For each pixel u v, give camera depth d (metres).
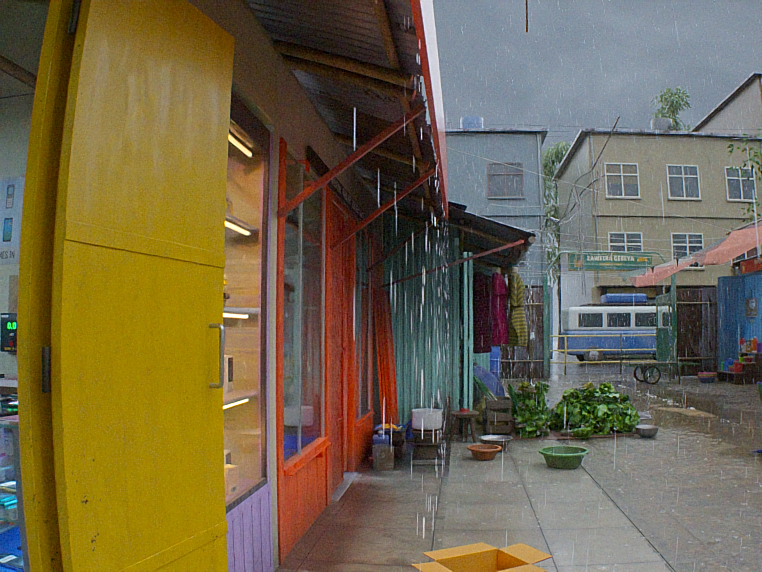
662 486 4.243
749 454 5.090
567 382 13.889
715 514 3.434
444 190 4.538
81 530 1.174
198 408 1.622
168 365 1.502
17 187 3.086
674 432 6.585
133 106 1.363
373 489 4.460
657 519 3.457
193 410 1.599
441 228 7.031
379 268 6.751
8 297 3.049
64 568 1.143
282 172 3.011
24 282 1.176
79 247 1.211
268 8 2.664
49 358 1.160
